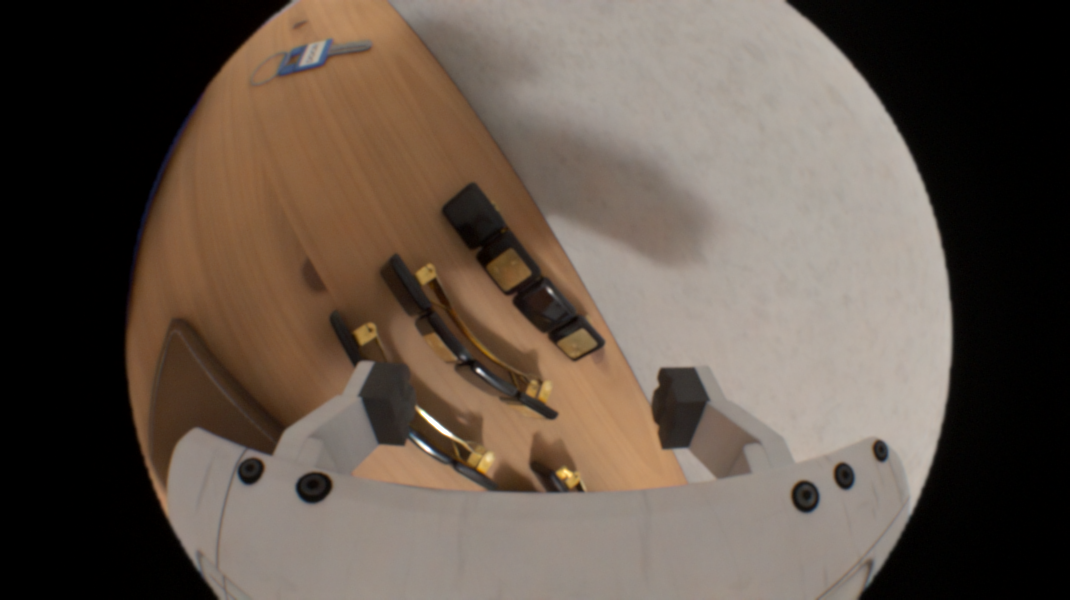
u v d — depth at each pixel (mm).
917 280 60
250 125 101
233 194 104
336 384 135
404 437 99
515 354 175
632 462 214
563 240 213
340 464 86
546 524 54
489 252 154
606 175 159
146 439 61
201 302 99
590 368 196
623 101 124
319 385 131
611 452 205
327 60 116
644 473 220
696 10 69
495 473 171
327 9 101
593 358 197
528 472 179
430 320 136
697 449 96
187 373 83
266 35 77
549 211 205
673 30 83
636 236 171
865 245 80
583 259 211
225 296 107
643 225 163
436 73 149
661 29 86
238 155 101
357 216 137
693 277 160
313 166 124
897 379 86
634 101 120
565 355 183
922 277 56
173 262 85
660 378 105
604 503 58
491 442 169
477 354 166
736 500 55
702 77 92
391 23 130
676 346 198
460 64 165
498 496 59
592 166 161
